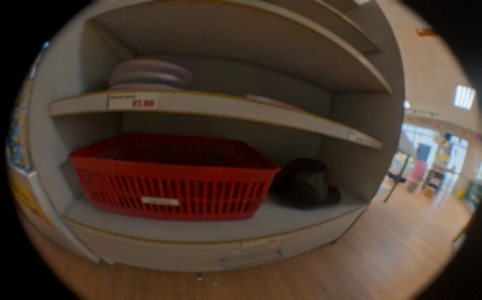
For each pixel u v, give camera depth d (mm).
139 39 196
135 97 141
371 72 235
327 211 353
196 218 247
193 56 380
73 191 156
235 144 518
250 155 396
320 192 424
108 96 123
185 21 161
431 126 1984
